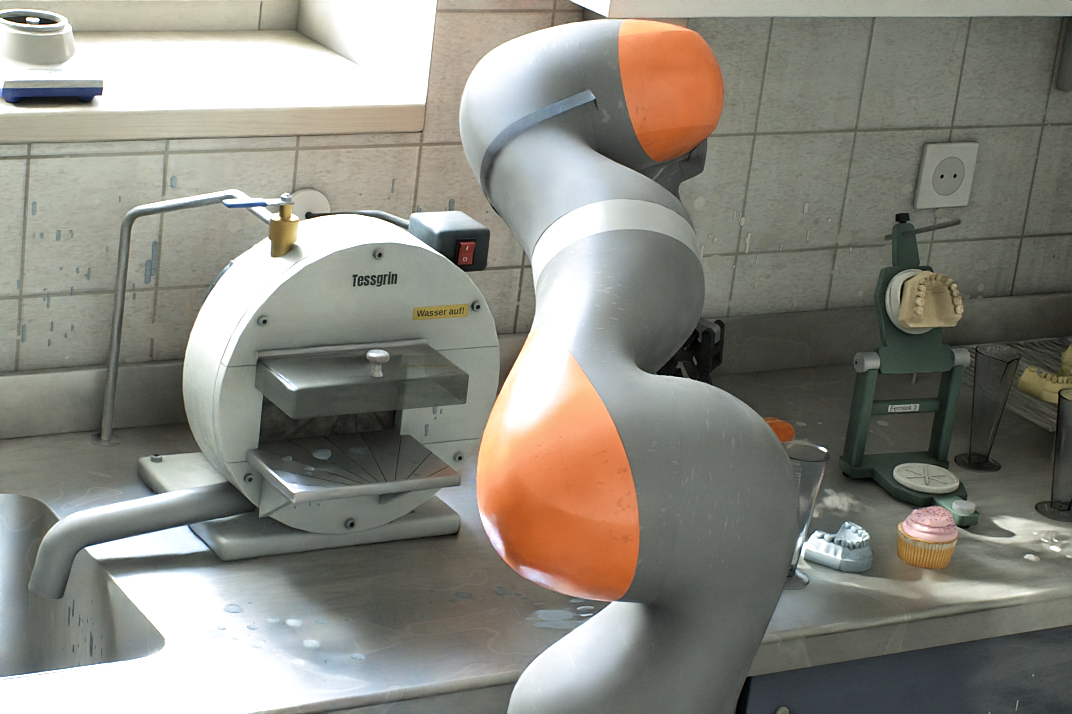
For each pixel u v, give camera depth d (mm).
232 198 2519
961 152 3244
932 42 3172
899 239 2865
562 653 1999
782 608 2529
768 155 3104
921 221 3263
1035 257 3384
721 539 1888
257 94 2777
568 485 1868
